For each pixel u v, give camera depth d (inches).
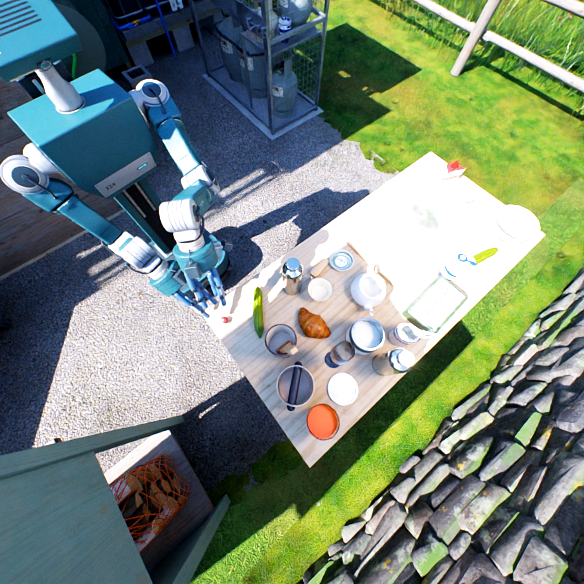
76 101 29.02
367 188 86.43
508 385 57.32
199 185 30.44
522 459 41.73
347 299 39.65
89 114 29.21
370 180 87.74
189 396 62.22
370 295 39.66
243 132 96.31
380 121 98.59
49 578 20.44
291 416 33.58
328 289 38.67
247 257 76.50
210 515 46.93
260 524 53.21
